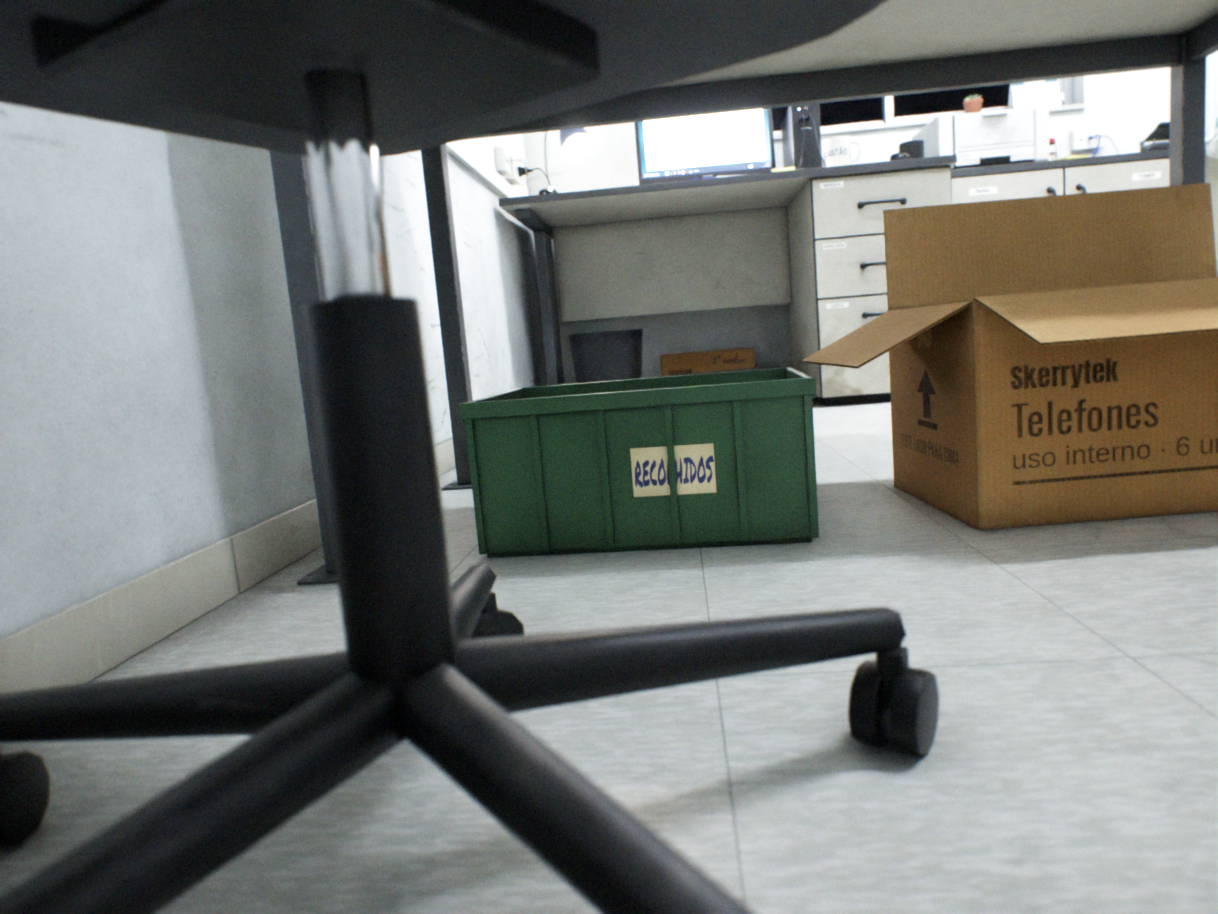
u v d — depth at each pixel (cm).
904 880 37.3
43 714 42.7
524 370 286.9
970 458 96.9
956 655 61.6
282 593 93.9
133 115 44.7
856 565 86.6
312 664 38.8
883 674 48.2
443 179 151.4
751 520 97.1
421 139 54.3
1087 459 95.3
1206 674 55.2
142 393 81.4
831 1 36.8
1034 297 91.1
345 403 34.0
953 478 102.4
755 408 95.1
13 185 67.1
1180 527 90.9
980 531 96.1
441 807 46.5
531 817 27.7
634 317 329.4
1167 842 38.5
